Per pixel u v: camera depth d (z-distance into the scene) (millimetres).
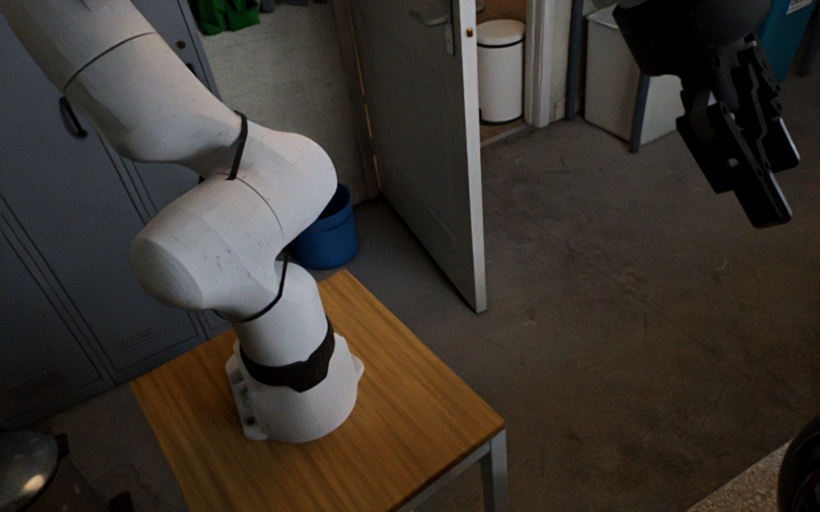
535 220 2573
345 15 2316
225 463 851
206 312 2137
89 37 605
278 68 2302
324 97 2453
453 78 1692
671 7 374
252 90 2295
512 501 1678
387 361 953
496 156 2977
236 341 929
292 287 740
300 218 701
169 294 618
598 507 1647
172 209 632
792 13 2923
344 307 1052
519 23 3047
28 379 1944
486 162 2946
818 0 3091
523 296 2246
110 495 1827
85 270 1851
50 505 1495
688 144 386
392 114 2298
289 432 854
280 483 819
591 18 2816
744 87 397
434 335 2146
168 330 2099
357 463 828
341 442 854
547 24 2815
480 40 2973
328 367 828
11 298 1792
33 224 1716
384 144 2558
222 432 889
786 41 3023
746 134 401
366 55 2330
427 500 1703
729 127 370
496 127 3184
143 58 623
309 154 717
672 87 2785
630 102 2831
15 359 1892
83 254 1823
